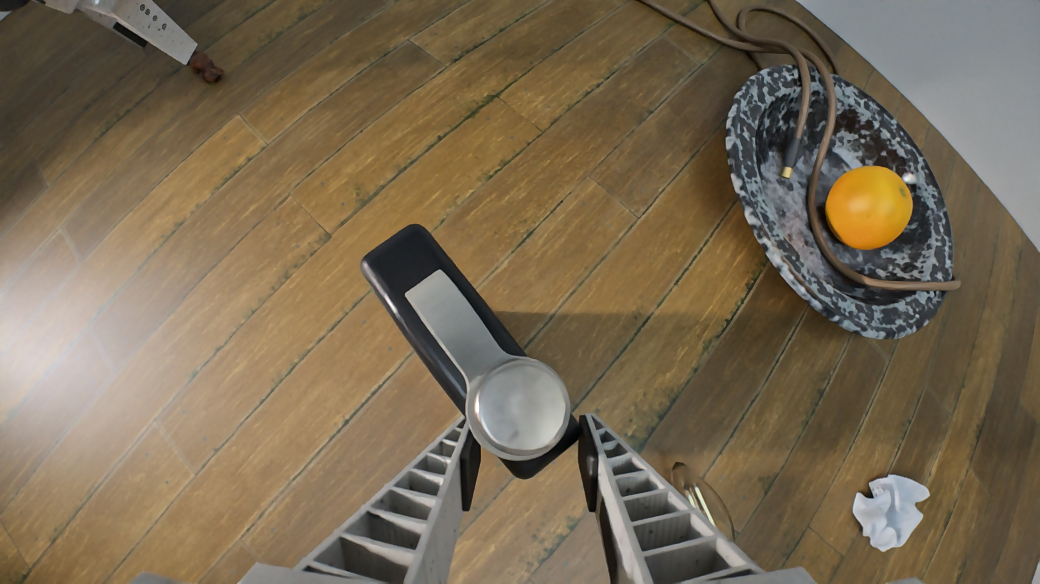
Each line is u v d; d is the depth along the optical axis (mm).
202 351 244
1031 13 243
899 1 328
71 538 196
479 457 138
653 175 313
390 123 301
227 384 241
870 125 312
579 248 291
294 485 230
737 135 275
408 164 294
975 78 319
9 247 240
